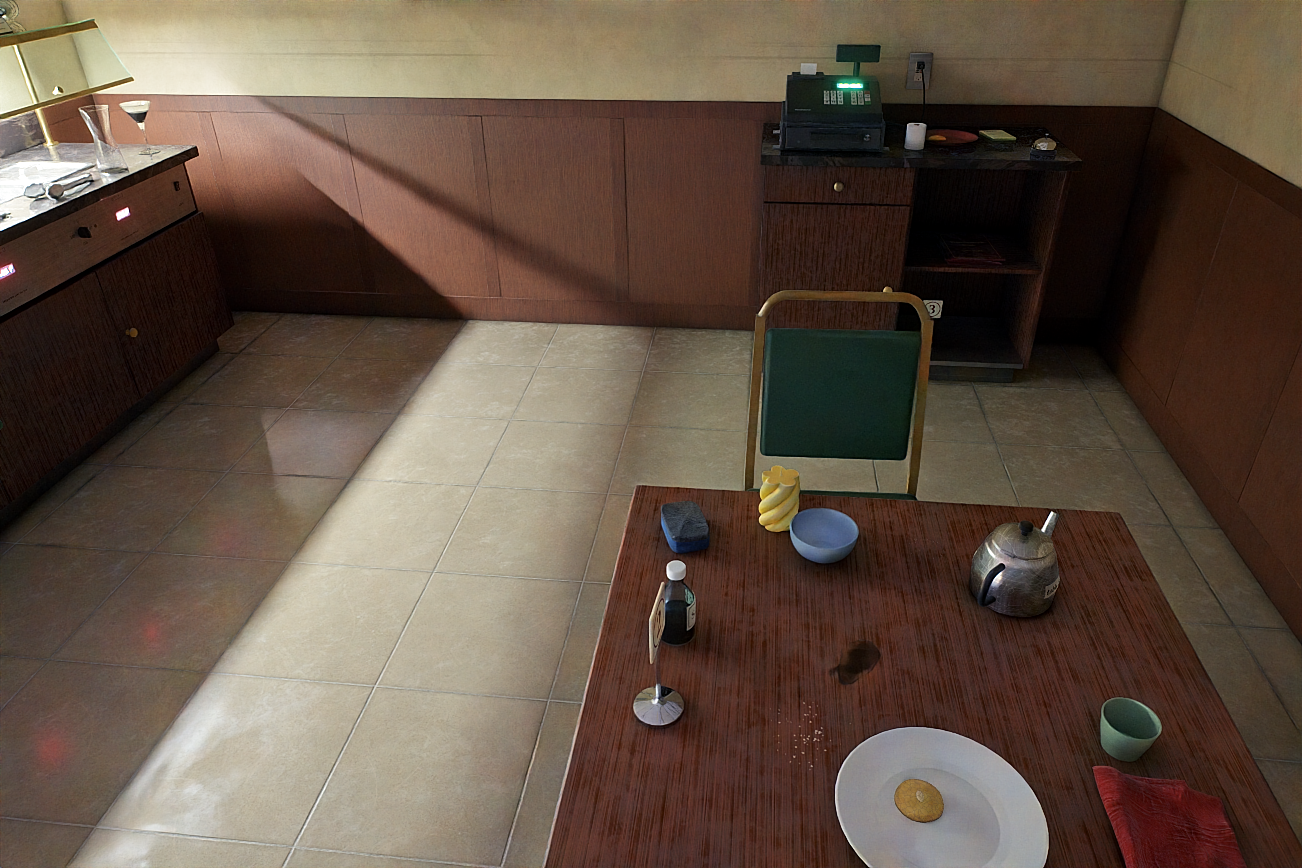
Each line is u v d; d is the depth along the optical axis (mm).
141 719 2184
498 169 3826
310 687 2267
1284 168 2559
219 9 3620
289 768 2057
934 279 3832
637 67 3555
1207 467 2890
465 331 4107
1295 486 2422
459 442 3275
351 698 2235
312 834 1912
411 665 2328
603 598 2543
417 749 2099
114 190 3101
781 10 3391
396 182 3908
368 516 2889
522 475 3085
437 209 3951
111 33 3719
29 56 3531
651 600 1443
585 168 3782
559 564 2673
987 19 3329
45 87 3616
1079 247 3720
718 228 3852
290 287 4235
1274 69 2635
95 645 2402
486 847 1882
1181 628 1377
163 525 2858
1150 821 1090
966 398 3521
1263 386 2599
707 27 3450
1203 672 1299
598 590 2572
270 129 3848
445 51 3606
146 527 2850
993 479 3036
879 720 1230
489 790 2001
